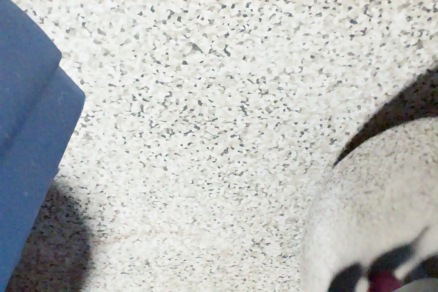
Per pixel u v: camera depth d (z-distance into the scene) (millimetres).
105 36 159
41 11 152
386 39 169
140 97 175
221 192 206
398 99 184
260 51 167
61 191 198
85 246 220
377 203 163
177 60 167
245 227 220
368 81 178
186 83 173
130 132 184
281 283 248
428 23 166
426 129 168
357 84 179
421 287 124
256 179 203
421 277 147
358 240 163
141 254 226
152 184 200
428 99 186
